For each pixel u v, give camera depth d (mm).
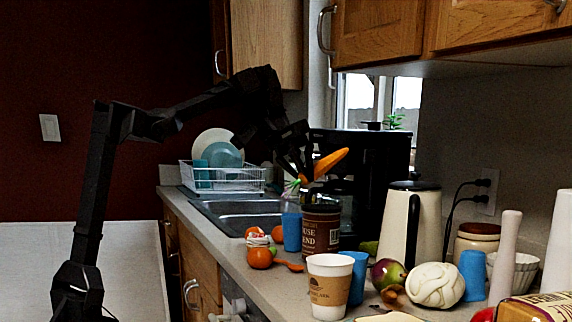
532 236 1316
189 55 2771
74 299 892
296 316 1046
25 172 2664
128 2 2611
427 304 1099
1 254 2118
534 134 1282
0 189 2649
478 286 1167
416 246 1234
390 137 1525
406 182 1241
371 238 1600
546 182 1262
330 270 983
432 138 1650
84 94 2655
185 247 2248
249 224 2085
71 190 2759
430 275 1081
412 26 1085
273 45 2447
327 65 2492
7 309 2093
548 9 781
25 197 2696
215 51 2601
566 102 1193
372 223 1645
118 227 2278
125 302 2236
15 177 2656
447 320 1056
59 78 2600
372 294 1197
